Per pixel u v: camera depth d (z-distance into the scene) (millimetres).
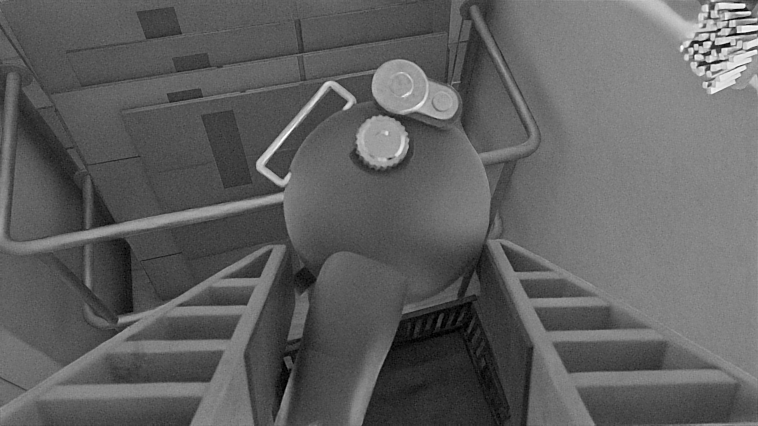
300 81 873
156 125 851
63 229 961
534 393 94
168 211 976
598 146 711
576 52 717
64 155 965
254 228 1060
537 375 92
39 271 842
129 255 1268
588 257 793
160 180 925
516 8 854
